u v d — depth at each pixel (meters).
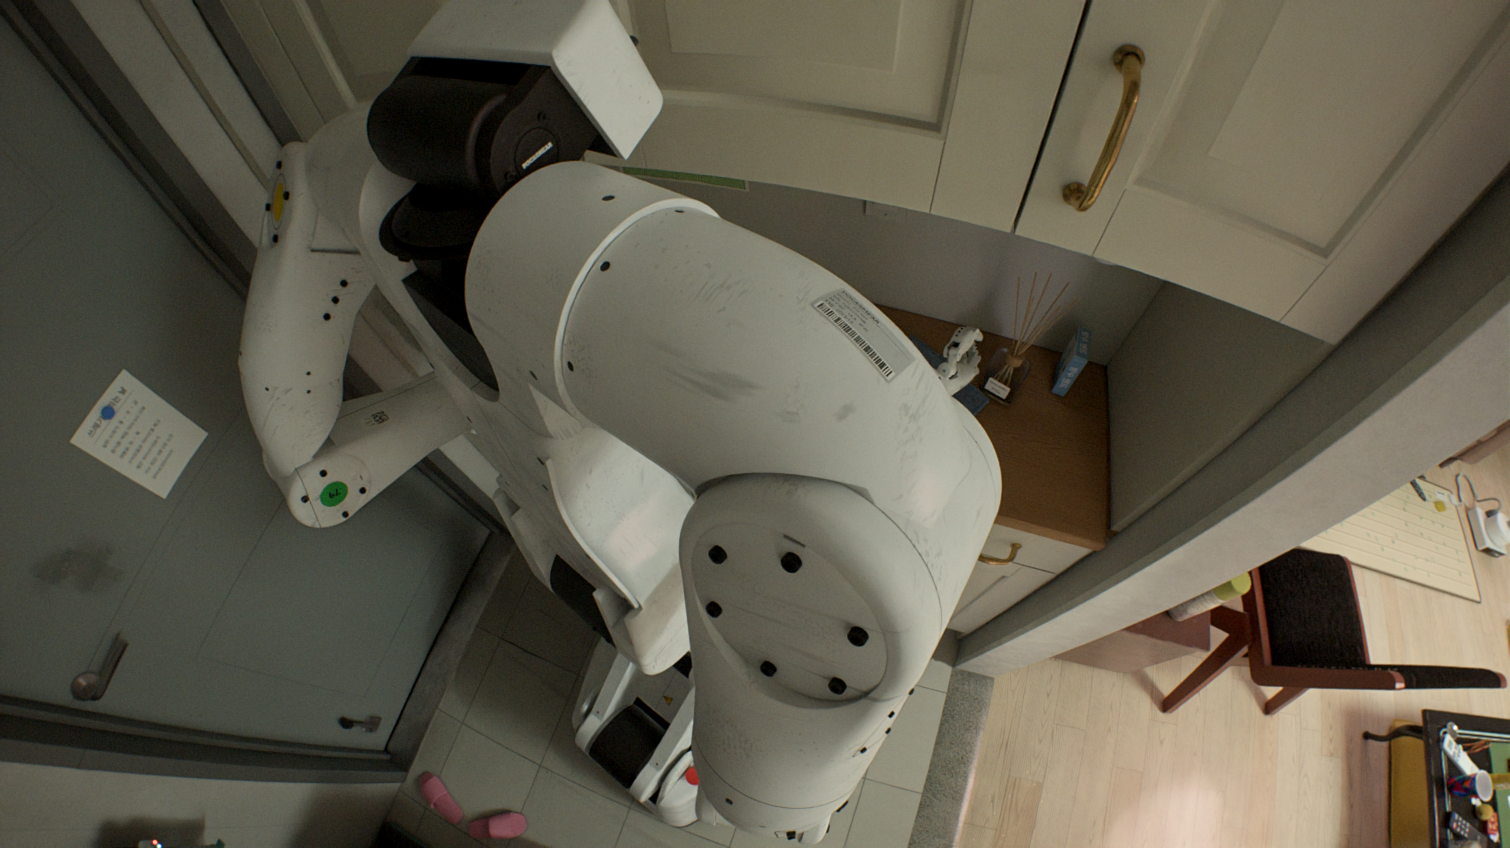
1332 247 0.285
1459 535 1.486
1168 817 1.184
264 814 0.836
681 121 0.416
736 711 0.194
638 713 1.078
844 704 0.166
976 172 0.372
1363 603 1.422
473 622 1.590
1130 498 0.714
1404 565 1.462
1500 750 0.819
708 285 0.157
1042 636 1.010
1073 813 1.233
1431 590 1.395
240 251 0.655
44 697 0.457
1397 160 0.214
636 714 1.070
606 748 1.001
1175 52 0.241
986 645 1.267
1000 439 0.848
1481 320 0.204
